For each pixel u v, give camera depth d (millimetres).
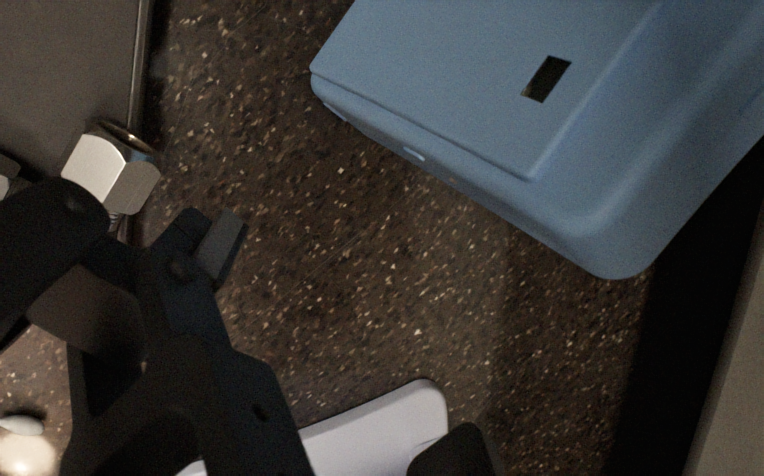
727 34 99
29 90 186
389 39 170
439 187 232
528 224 132
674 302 261
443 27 155
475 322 254
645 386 276
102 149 165
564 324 259
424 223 236
